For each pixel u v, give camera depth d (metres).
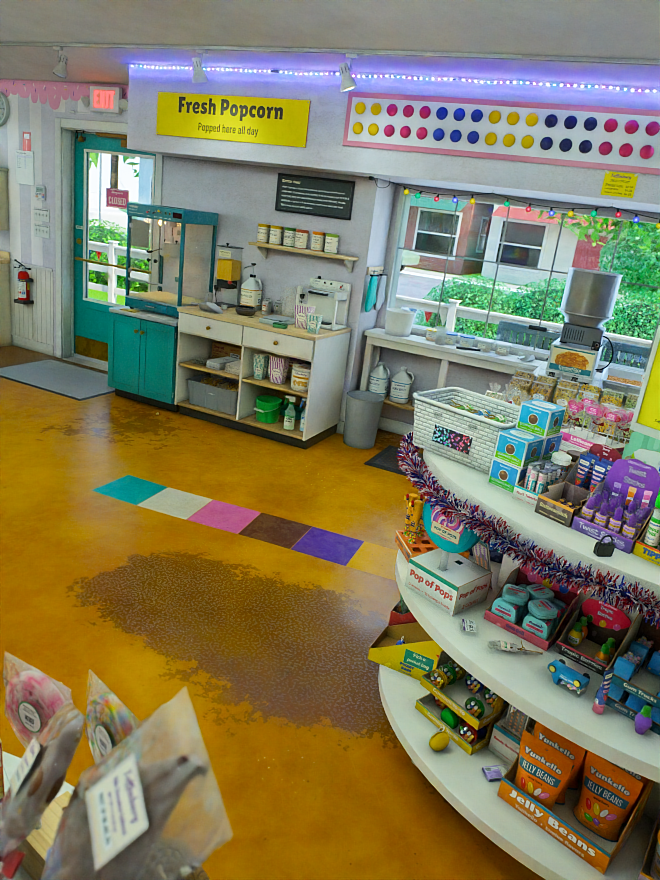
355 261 5.097
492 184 4.110
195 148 4.943
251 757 2.189
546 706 1.629
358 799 2.083
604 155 3.797
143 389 5.480
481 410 2.078
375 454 5.140
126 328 5.408
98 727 0.603
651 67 3.396
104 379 6.135
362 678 2.636
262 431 5.173
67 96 5.883
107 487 3.991
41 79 5.917
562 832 1.754
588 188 3.886
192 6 3.755
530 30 3.264
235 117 4.734
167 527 3.615
